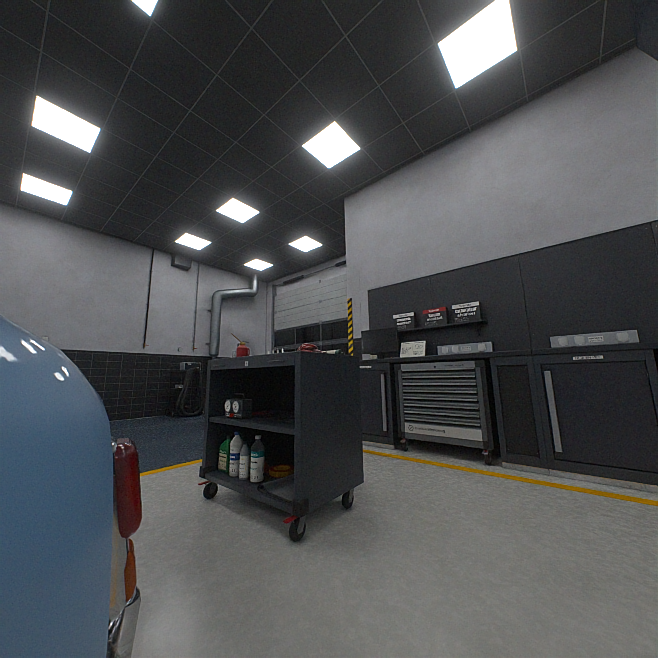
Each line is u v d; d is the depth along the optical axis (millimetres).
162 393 6494
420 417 2960
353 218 4744
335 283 7261
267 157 4018
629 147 2661
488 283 3278
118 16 2439
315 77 2958
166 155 3954
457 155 3721
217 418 1923
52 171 4221
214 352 7284
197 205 5099
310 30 2558
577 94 2968
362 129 3588
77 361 5437
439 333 3572
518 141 3274
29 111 3281
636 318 2483
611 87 2797
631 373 2024
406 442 3034
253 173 4326
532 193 3122
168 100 3177
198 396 7108
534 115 3201
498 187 3353
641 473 1931
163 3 2359
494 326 3186
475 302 3239
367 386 3415
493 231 3331
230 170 4257
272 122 3467
